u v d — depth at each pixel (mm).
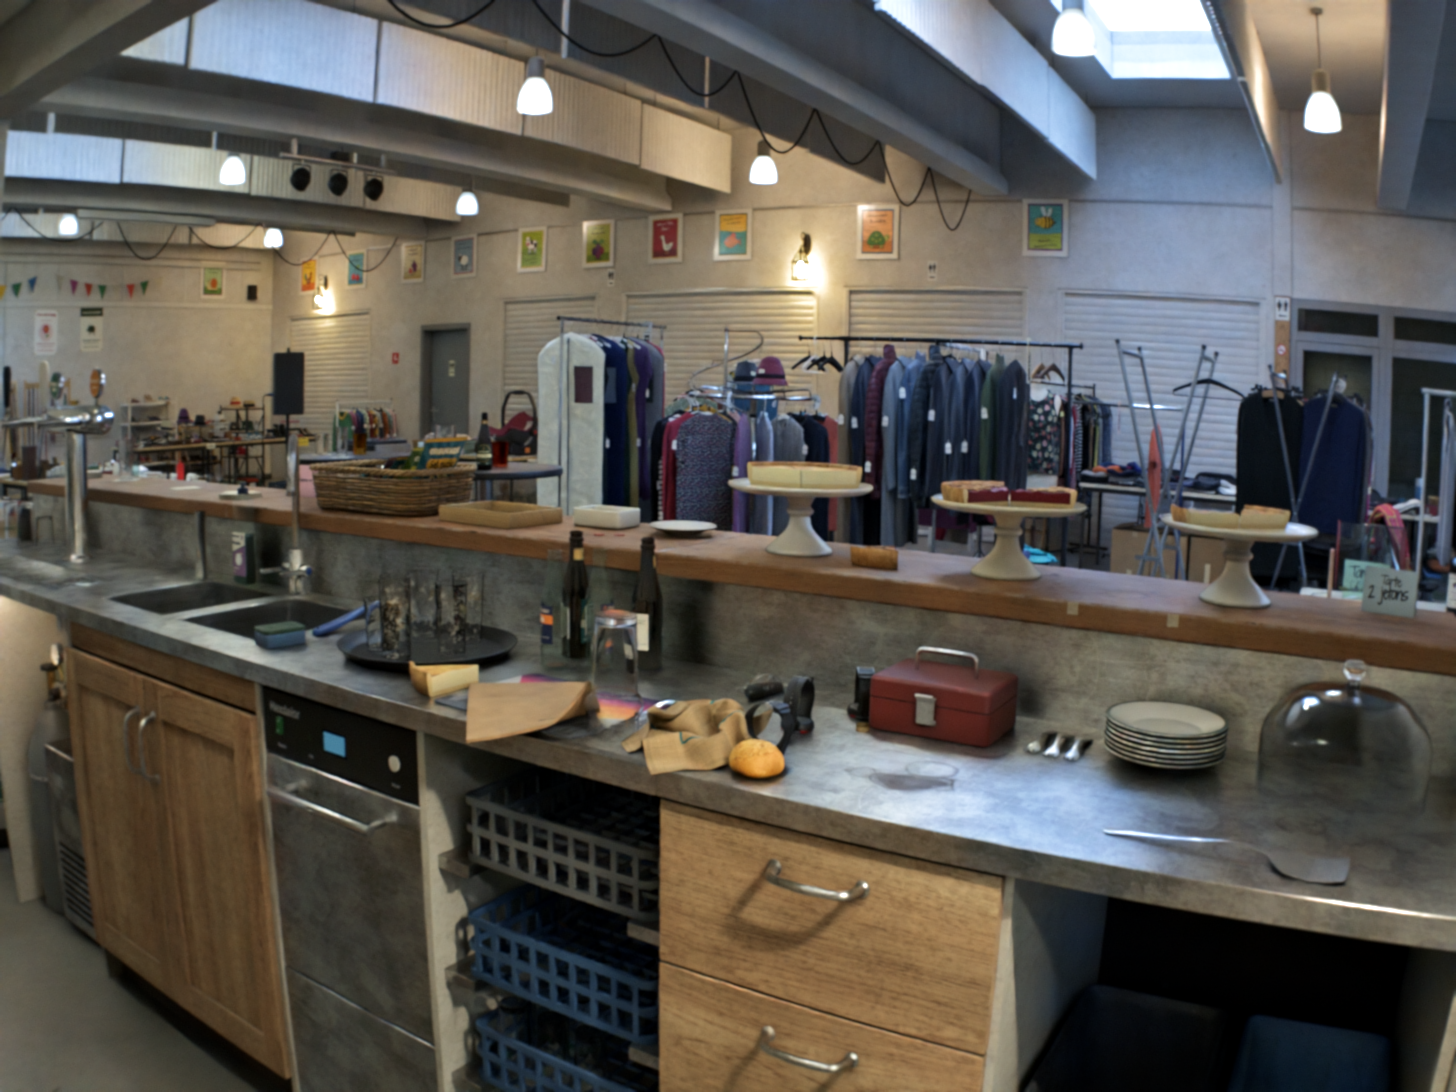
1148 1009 1689
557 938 2053
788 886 1432
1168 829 1342
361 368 17436
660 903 1600
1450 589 3905
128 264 15885
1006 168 11801
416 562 2562
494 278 15739
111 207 11756
